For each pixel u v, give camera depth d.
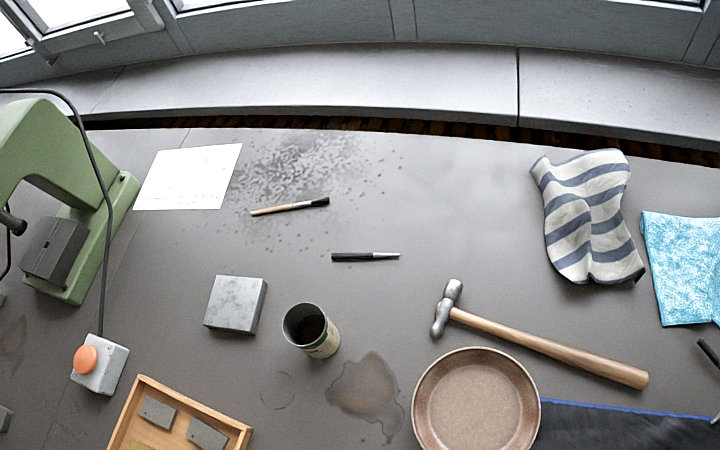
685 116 0.528
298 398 0.484
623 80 0.591
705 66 0.570
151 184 0.744
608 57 0.624
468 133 0.788
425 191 0.598
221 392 0.508
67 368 0.576
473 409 0.429
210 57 0.883
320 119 0.887
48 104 0.553
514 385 0.429
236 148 0.736
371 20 0.728
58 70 1.077
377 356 0.492
